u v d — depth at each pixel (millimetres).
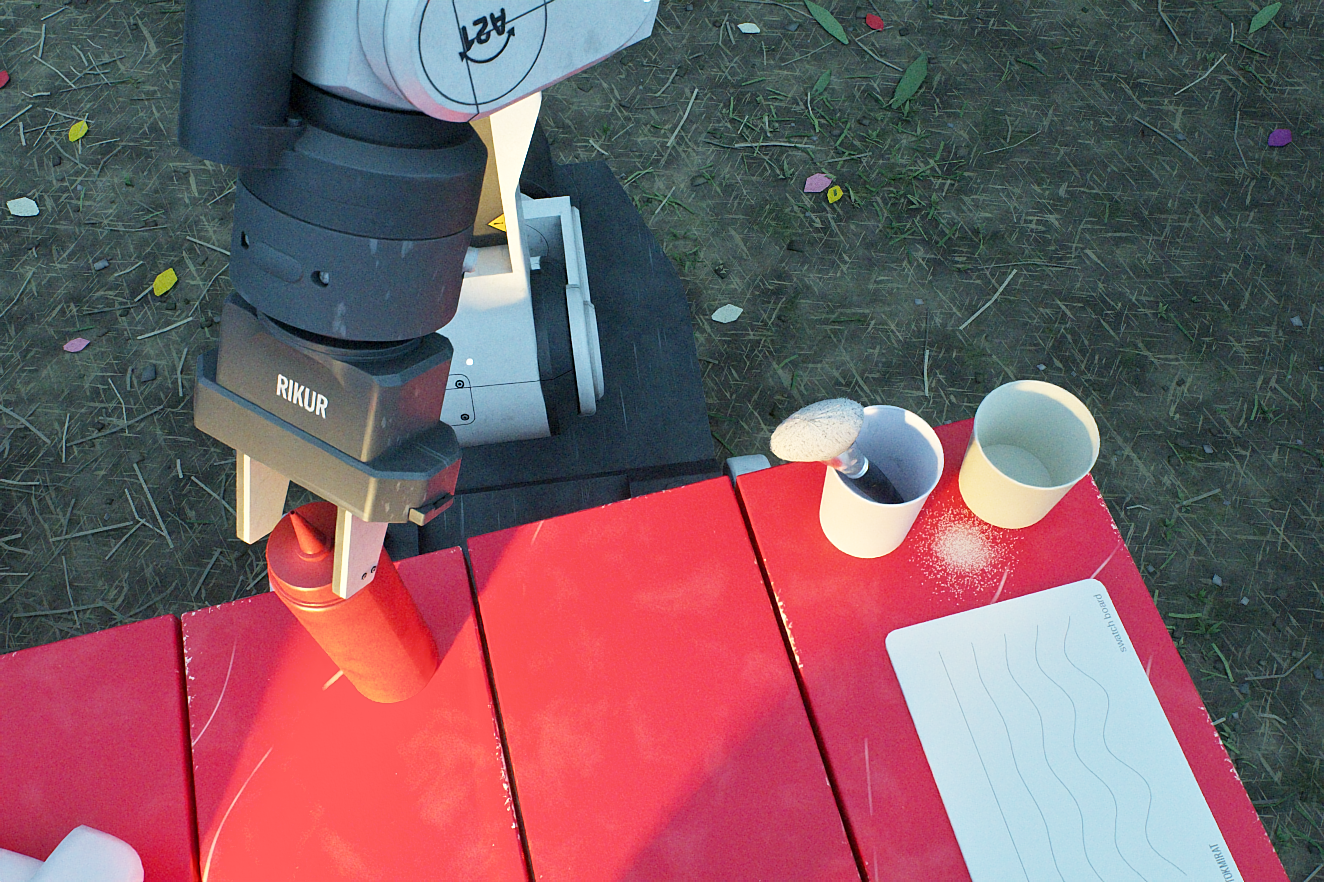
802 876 629
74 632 1463
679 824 642
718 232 1755
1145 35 1942
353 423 453
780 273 1720
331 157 392
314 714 671
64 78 1905
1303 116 1858
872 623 695
